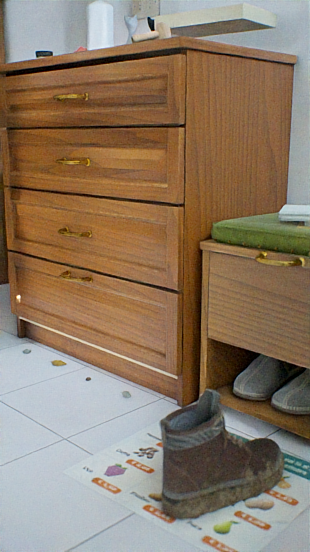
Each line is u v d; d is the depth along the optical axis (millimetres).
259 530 1014
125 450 1273
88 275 1623
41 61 1598
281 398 1345
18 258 1866
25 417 1424
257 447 1152
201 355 1439
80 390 1575
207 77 1334
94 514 1058
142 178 1422
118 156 1462
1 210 2583
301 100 1569
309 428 1275
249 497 1107
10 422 1399
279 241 1224
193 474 1025
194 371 1483
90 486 1141
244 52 1395
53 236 1716
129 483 1151
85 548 970
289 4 1548
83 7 2113
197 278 1430
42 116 1653
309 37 1524
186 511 1031
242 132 1453
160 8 1861
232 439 1095
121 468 1203
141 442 1306
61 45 2235
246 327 1328
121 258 1526
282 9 1564
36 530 1015
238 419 1415
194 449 1016
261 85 1473
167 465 1022
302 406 1329
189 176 1349
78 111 1540
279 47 1589
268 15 1498
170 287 1404
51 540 990
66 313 1737
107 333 1618
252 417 1425
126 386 1601
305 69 1546
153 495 1113
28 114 1699
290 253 1218
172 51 1312
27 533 1007
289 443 1304
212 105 1362
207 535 1001
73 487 1139
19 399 1521
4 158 1827
